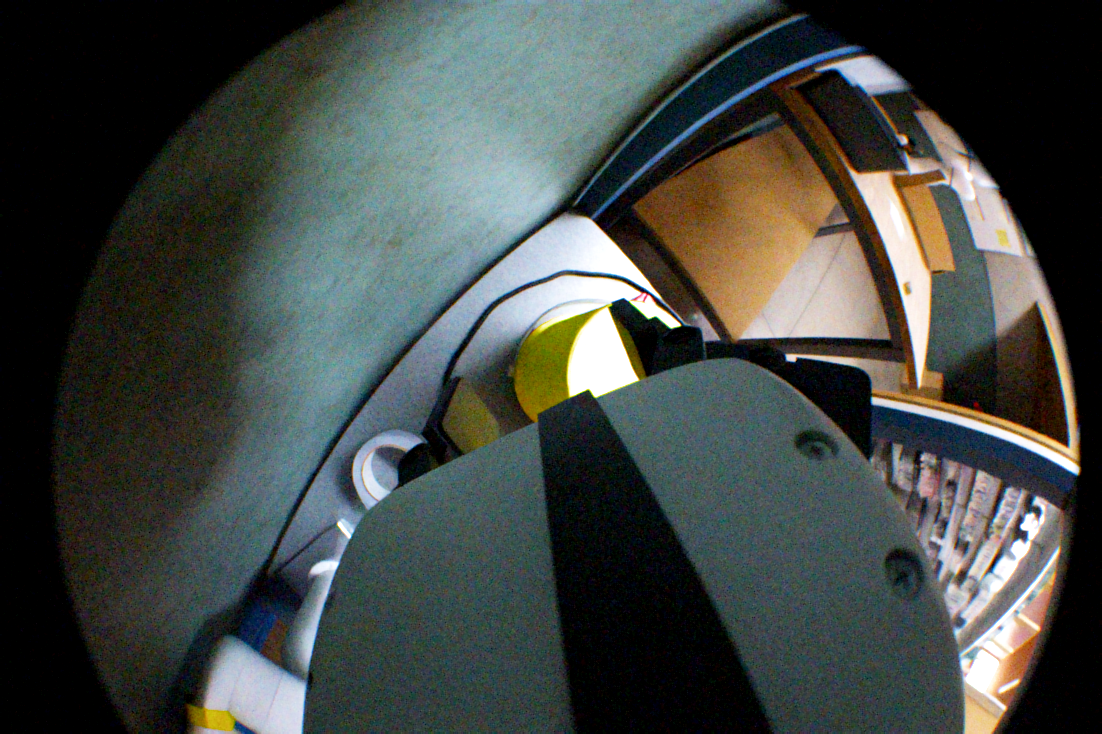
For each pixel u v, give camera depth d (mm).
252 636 323
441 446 100
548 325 409
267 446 186
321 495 401
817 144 207
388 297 217
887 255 275
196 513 109
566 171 254
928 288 400
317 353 175
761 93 203
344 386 288
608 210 832
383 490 425
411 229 153
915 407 1111
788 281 1232
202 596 148
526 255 408
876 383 1788
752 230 861
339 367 236
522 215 308
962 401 1477
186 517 97
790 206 887
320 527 410
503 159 148
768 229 881
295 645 249
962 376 1337
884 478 1529
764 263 910
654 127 196
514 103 89
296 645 249
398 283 211
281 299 96
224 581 204
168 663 72
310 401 223
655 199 739
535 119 117
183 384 59
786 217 894
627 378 289
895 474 1572
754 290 923
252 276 66
